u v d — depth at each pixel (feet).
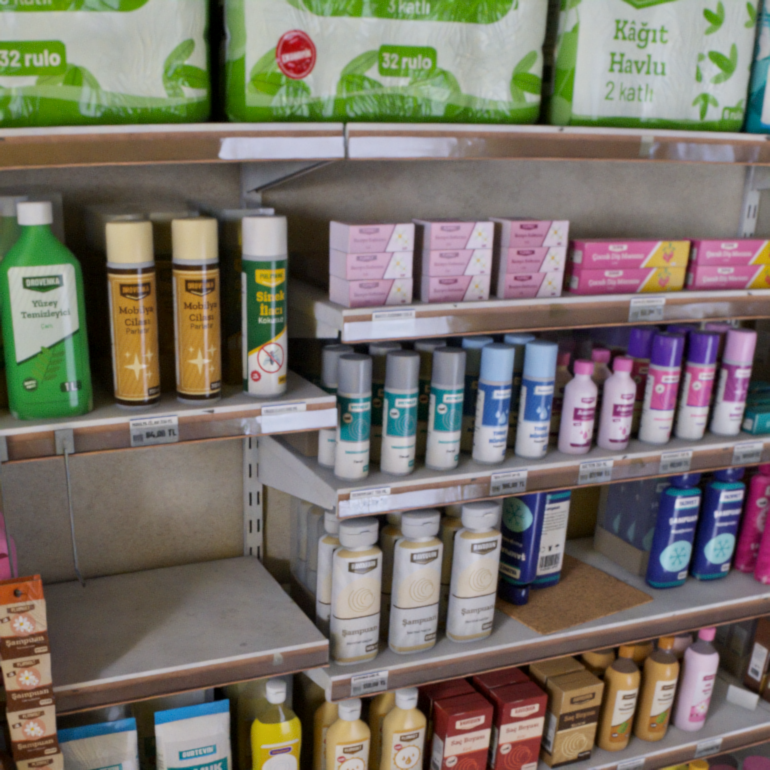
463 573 5.139
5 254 3.831
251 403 4.277
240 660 4.773
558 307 4.520
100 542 5.517
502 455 4.886
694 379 5.121
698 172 5.753
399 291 4.339
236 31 3.715
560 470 4.923
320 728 5.515
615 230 5.739
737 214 5.969
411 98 3.980
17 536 5.341
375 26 3.788
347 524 4.813
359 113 3.918
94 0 3.439
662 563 5.814
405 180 5.199
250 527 5.738
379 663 5.139
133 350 4.066
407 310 4.274
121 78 3.599
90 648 4.838
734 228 6.006
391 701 5.584
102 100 3.600
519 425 4.936
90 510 5.416
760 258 4.895
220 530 5.732
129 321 4.013
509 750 5.787
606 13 4.069
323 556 5.036
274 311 4.182
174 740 5.030
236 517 5.730
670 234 5.873
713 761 7.668
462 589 5.179
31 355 3.942
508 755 5.802
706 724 6.377
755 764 7.354
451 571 5.223
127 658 4.753
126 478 5.407
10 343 3.925
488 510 5.012
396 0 3.787
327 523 4.979
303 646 4.862
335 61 3.817
